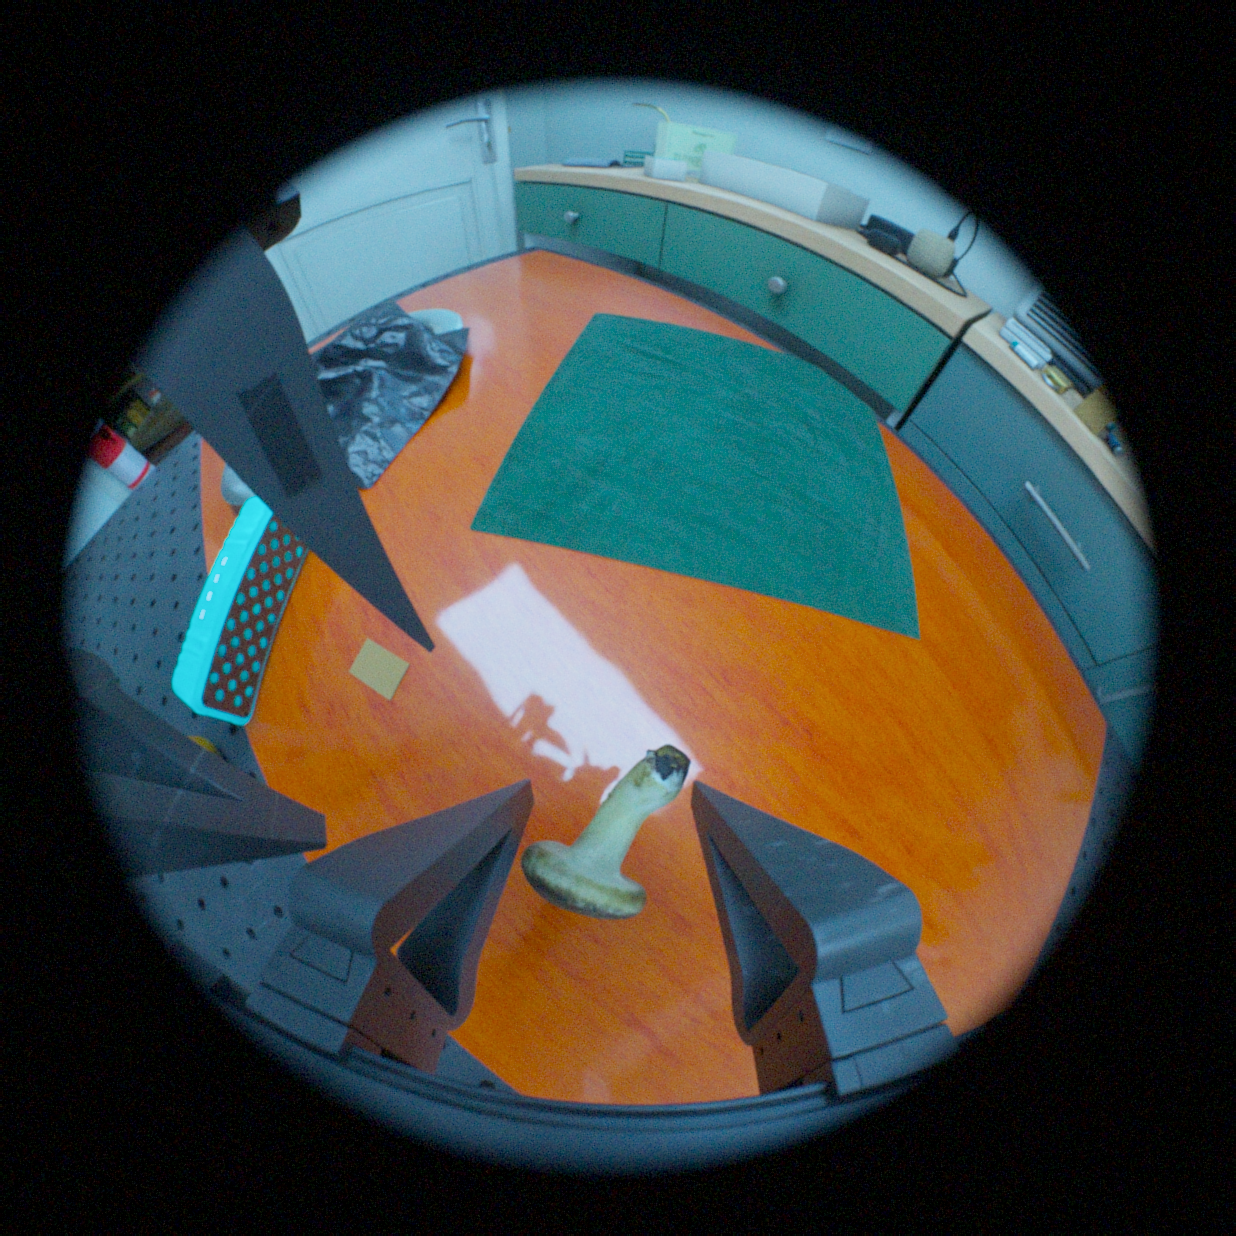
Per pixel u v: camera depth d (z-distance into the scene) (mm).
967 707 266
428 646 64
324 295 746
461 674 262
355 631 269
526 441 338
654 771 104
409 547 296
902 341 360
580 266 526
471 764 241
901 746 253
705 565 298
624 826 103
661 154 432
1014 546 393
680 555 300
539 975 191
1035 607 314
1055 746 249
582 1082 154
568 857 101
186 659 179
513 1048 164
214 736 226
